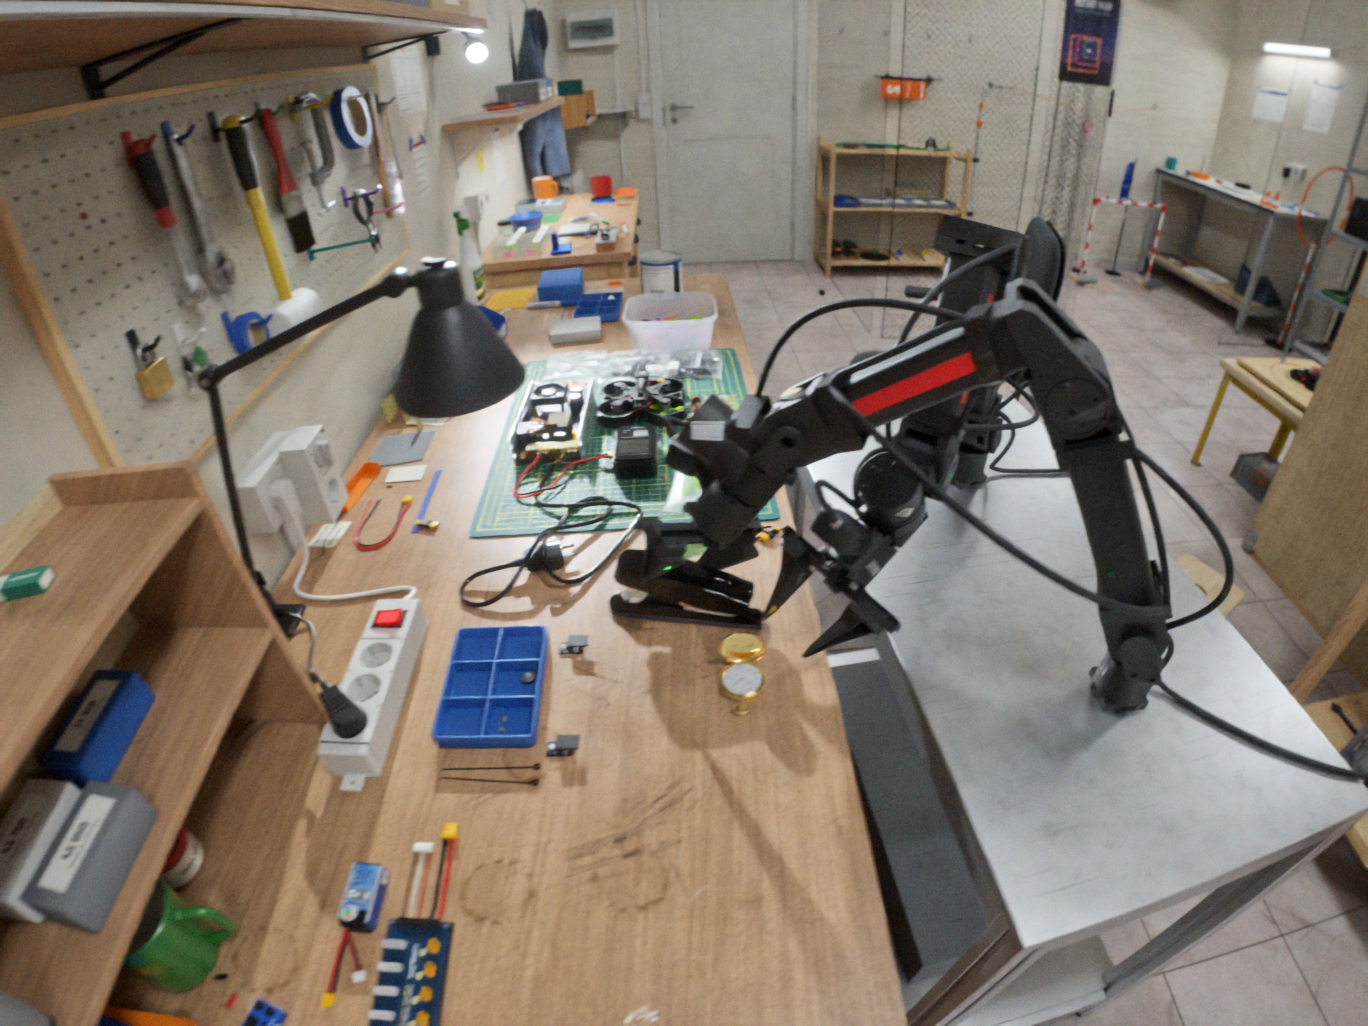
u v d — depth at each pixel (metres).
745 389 1.282
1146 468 2.297
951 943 0.882
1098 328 3.427
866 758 1.172
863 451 1.038
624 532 0.955
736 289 3.954
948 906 0.931
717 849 0.575
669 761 0.655
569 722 0.698
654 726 0.691
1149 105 3.664
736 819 0.599
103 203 0.541
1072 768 0.573
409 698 0.727
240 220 0.790
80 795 0.396
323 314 0.577
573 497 1.023
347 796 0.621
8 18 0.253
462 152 1.862
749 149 3.961
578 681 0.744
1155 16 3.309
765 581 0.861
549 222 2.293
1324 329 3.116
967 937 0.886
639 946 0.504
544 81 2.122
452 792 0.629
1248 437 2.457
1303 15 2.758
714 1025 0.448
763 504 0.693
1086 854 0.501
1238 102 3.450
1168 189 4.004
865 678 1.323
